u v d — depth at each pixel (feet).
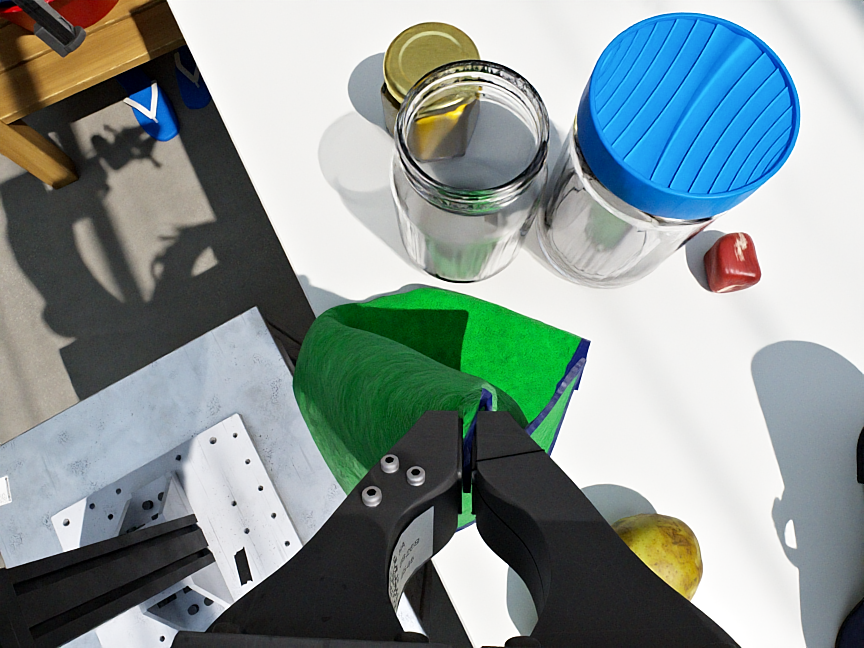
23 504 2.213
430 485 0.396
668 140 0.744
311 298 1.206
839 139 1.253
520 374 1.147
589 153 0.787
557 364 1.139
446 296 1.145
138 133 4.302
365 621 0.308
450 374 0.663
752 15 1.329
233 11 1.370
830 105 1.272
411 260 1.218
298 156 1.279
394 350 0.824
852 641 0.987
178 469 2.195
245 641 0.271
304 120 1.299
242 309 3.975
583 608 0.310
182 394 2.292
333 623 0.308
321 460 2.220
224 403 2.279
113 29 3.551
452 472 0.406
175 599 2.052
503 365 1.150
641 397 1.142
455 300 1.145
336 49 1.338
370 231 1.235
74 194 4.206
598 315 1.181
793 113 0.745
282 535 2.132
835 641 1.034
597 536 0.352
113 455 2.246
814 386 1.137
